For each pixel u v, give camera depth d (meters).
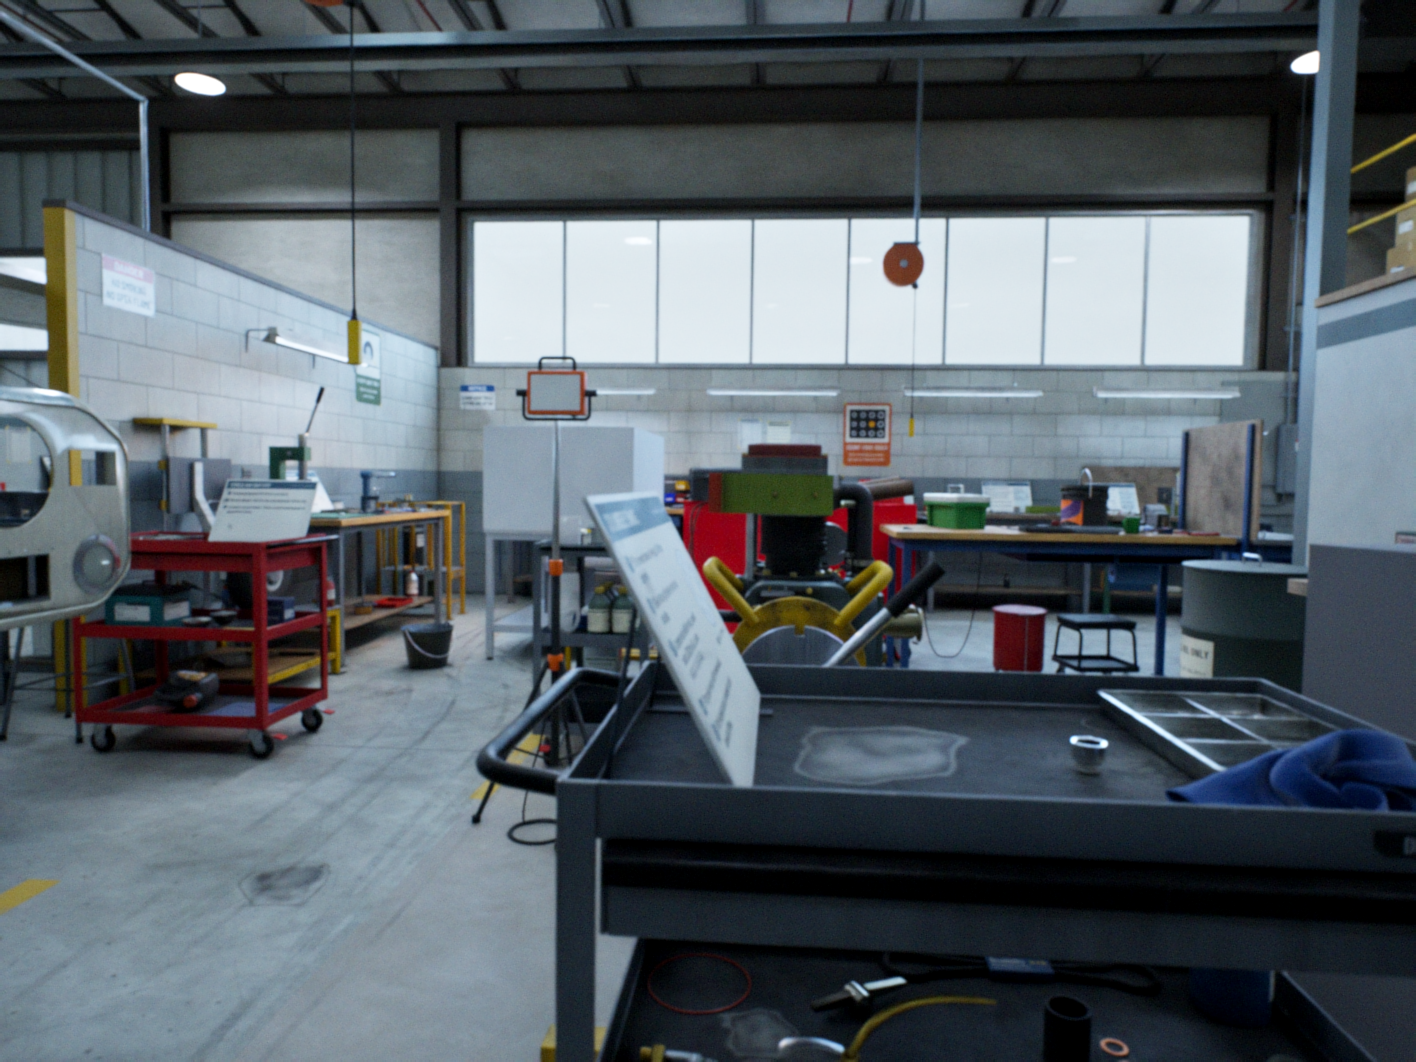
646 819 0.746
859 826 0.733
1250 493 4.592
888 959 1.202
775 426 8.393
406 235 8.715
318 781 3.323
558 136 8.550
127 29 8.094
